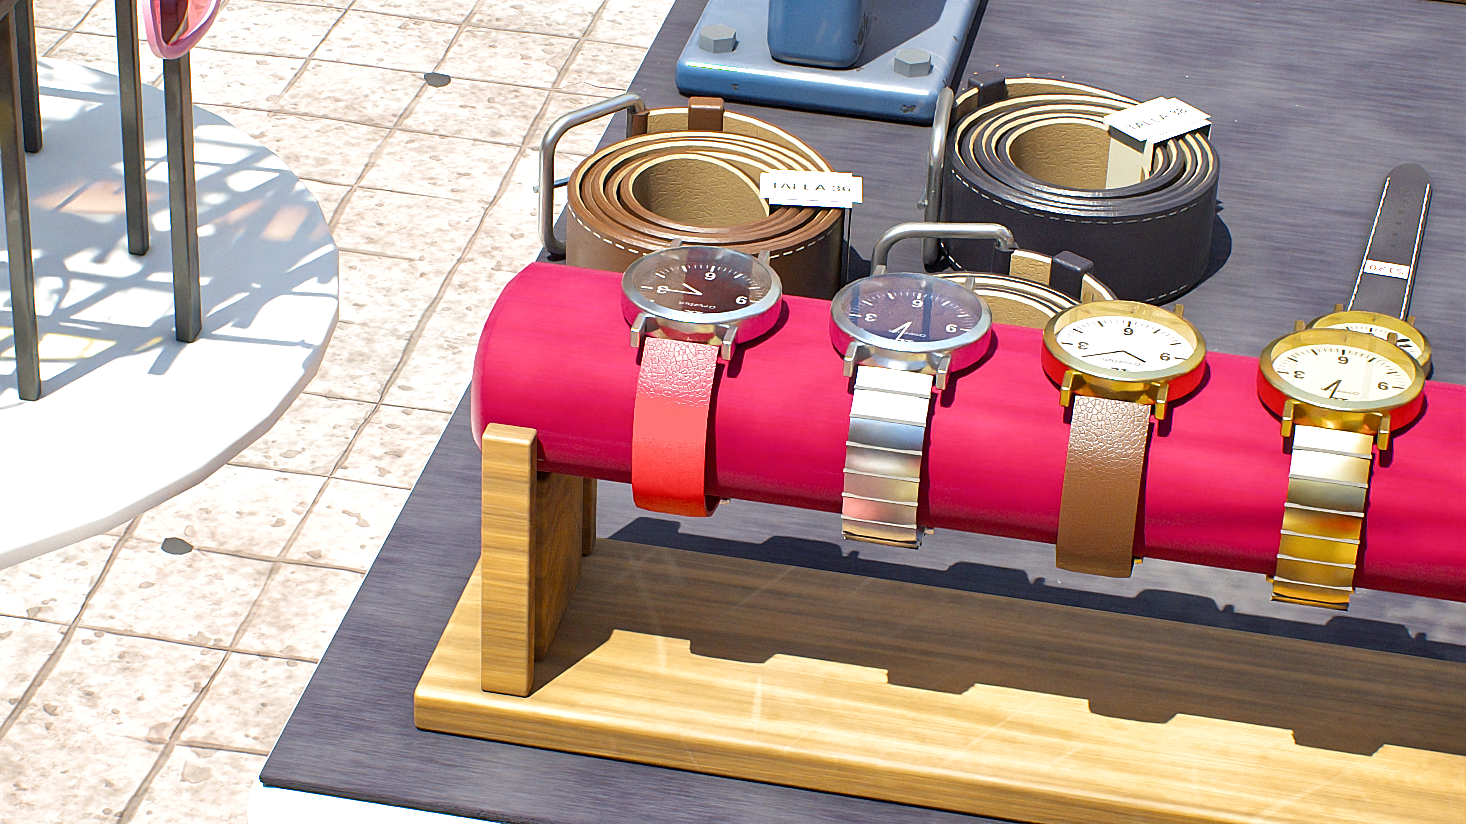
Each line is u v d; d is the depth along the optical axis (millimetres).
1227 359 824
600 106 1055
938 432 804
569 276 845
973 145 1076
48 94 1289
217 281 1173
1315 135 1165
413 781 842
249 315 1154
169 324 1147
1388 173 1143
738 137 1069
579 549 892
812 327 827
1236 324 1052
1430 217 1118
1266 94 1191
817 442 809
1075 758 841
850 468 805
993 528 813
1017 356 820
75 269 1176
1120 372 796
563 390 817
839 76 1158
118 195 1223
